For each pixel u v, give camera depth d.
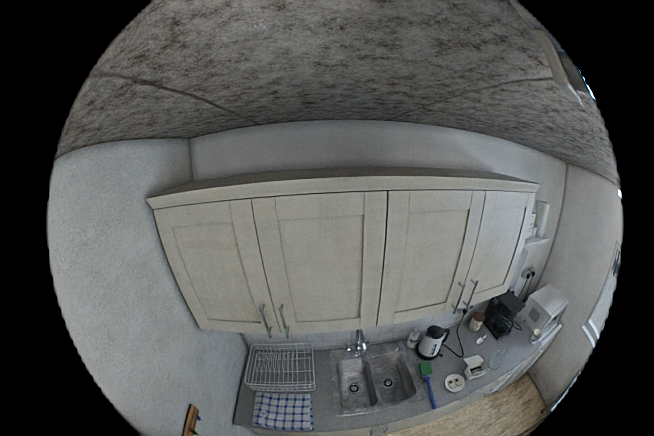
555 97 0.140
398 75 0.281
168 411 0.301
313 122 0.788
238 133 0.769
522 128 0.468
